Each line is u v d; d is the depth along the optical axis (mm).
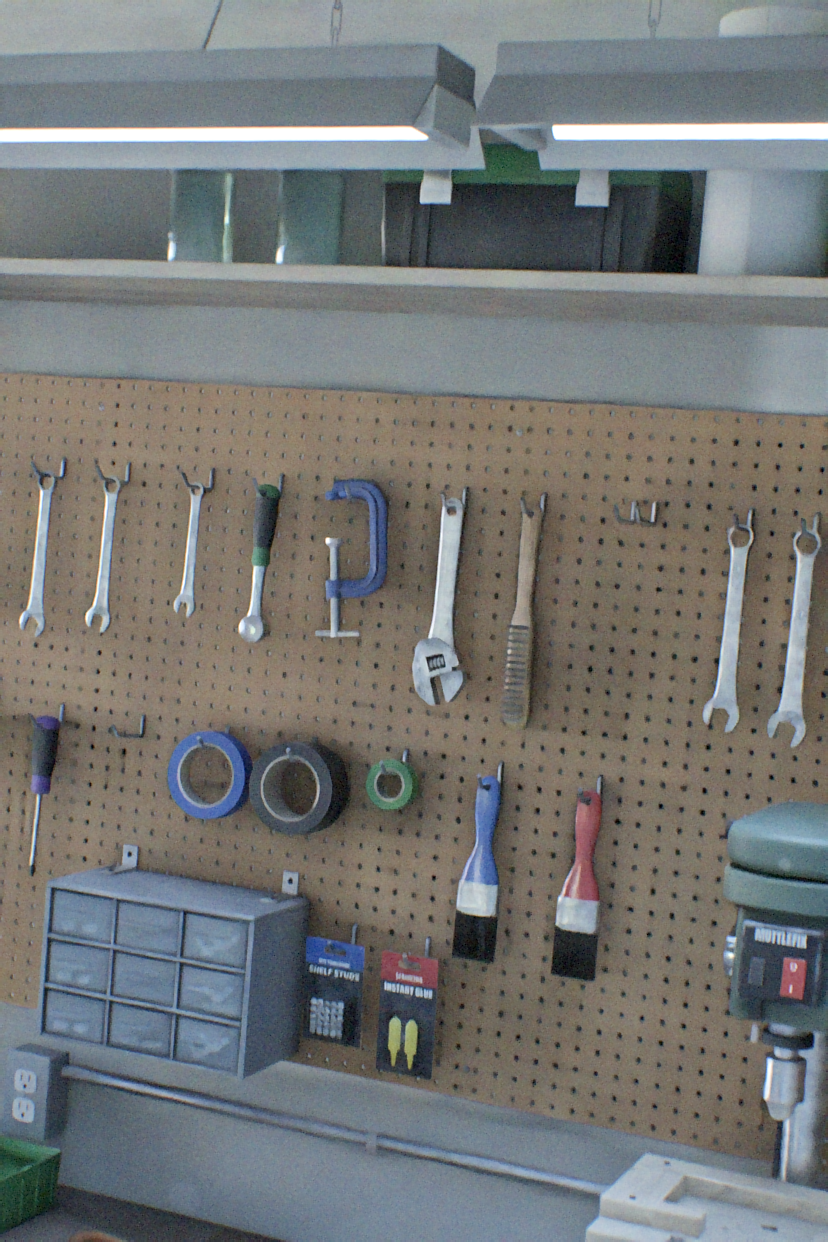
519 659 2285
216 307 2514
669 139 1913
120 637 2554
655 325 2279
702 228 2043
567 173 2066
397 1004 2347
